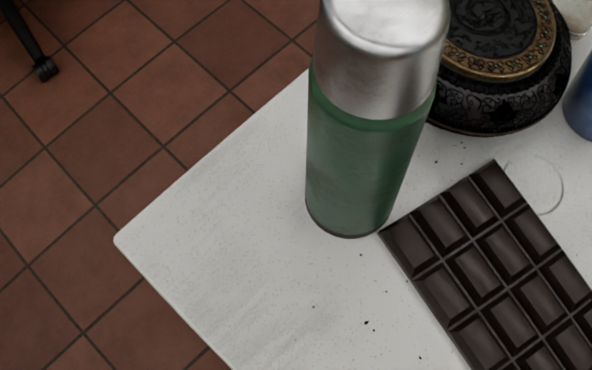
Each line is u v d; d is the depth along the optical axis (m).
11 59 1.548
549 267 0.583
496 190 0.611
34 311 1.313
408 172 0.638
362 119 0.403
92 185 1.420
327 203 0.546
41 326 1.302
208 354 1.285
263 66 1.533
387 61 0.342
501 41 0.571
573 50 0.694
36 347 1.285
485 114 0.574
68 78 1.524
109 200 1.407
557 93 0.585
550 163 0.642
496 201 0.610
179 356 1.283
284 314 0.586
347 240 0.612
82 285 1.336
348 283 0.597
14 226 1.384
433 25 0.342
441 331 0.580
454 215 0.612
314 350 0.574
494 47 0.568
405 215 0.609
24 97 1.506
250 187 0.632
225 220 0.619
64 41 1.565
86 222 1.388
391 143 0.426
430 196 0.629
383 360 0.571
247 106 1.493
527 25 0.579
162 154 1.448
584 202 0.626
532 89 0.571
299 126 0.656
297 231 0.616
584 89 0.603
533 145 0.649
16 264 1.351
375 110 0.387
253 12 1.592
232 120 1.479
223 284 0.597
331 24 0.346
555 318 0.565
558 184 0.633
